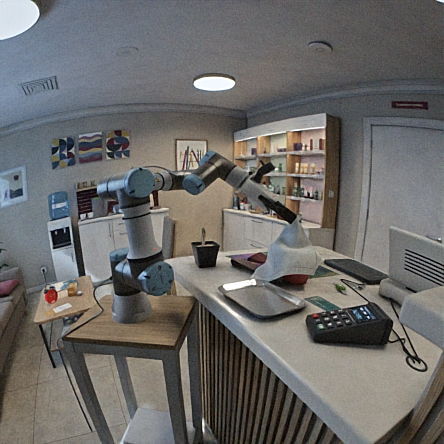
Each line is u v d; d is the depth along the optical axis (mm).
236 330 570
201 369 1201
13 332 2015
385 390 370
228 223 3954
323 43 903
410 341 484
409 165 1537
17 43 533
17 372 1813
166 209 3148
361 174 2064
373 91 1392
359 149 1938
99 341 716
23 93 1258
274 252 740
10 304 1971
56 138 2382
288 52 1170
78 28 641
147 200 552
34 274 3219
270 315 548
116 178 514
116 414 1516
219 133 3261
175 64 1491
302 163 2516
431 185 1433
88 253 3017
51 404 1550
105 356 2013
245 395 851
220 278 782
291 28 809
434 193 1441
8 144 2078
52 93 1524
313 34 827
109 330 752
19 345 2153
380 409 338
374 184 1977
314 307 621
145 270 627
